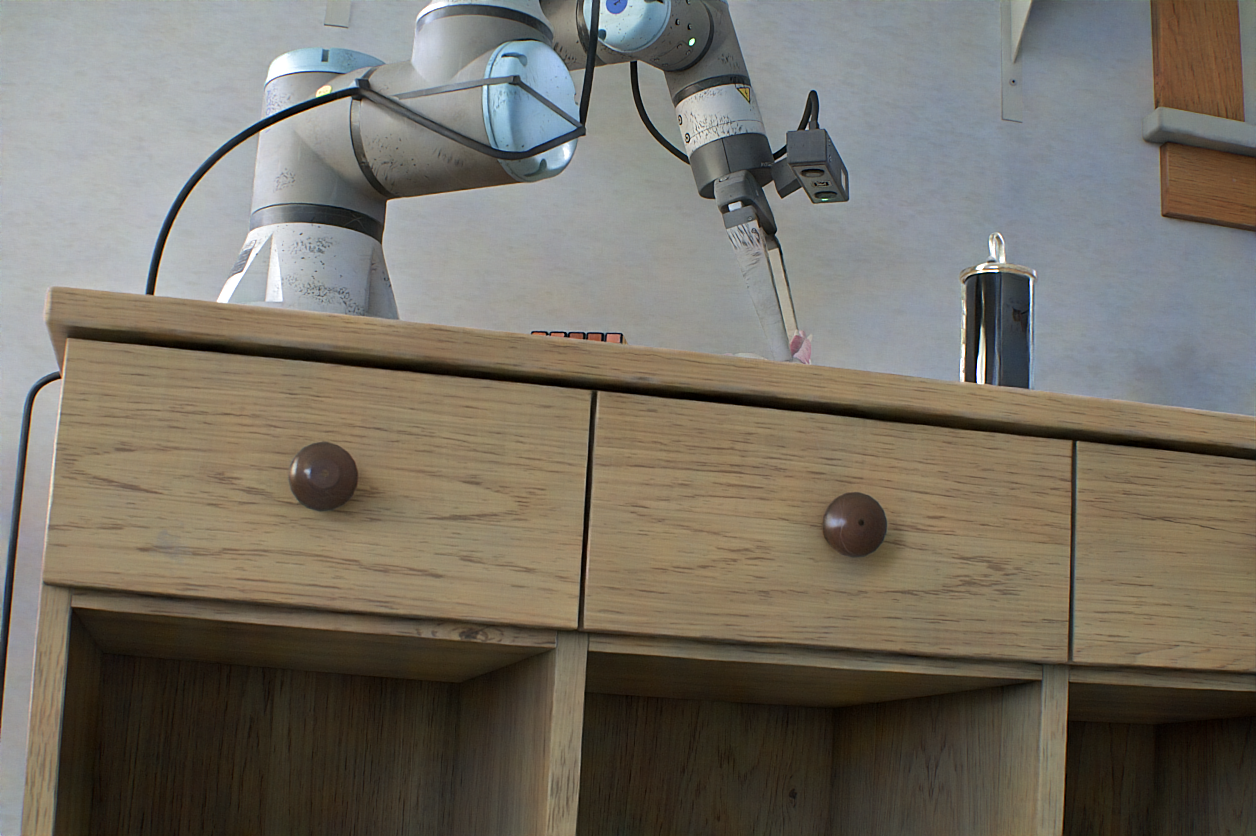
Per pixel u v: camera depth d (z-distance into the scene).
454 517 1.059
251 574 1.028
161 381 1.035
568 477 1.077
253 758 1.408
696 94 1.443
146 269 1.479
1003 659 1.124
